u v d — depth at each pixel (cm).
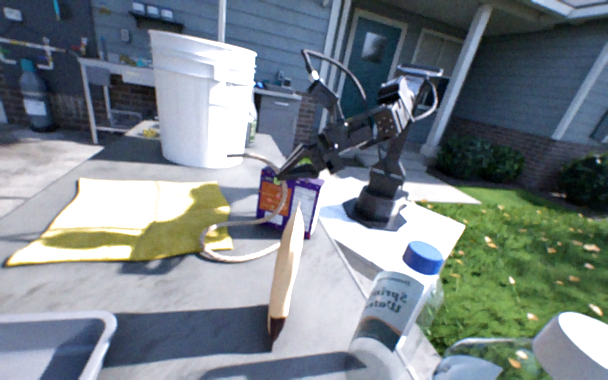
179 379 26.6
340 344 33.5
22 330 25.2
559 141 416.0
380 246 66.9
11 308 30.2
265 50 326.7
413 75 57.5
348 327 36.1
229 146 81.7
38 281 34.0
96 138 276.7
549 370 9.8
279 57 334.2
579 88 388.6
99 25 274.9
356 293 42.4
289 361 30.3
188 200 59.2
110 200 53.6
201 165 79.5
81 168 65.2
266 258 46.3
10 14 249.8
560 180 463.4
